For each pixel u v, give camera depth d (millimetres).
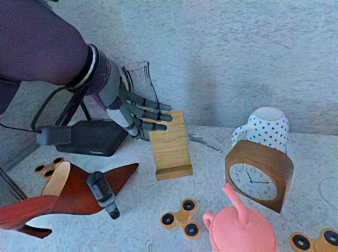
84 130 598
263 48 536
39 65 188
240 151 327
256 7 491
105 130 578
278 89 583
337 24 456
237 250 225
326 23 462
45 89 734
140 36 640
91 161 529
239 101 647
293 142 465
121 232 355
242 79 603
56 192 387
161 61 664
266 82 584
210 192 392
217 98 669
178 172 428
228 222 248
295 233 300
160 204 388
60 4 675
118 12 620
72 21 696
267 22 501
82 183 368
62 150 567
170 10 564
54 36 184
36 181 501
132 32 642
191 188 407
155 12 582
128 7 601
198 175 432
